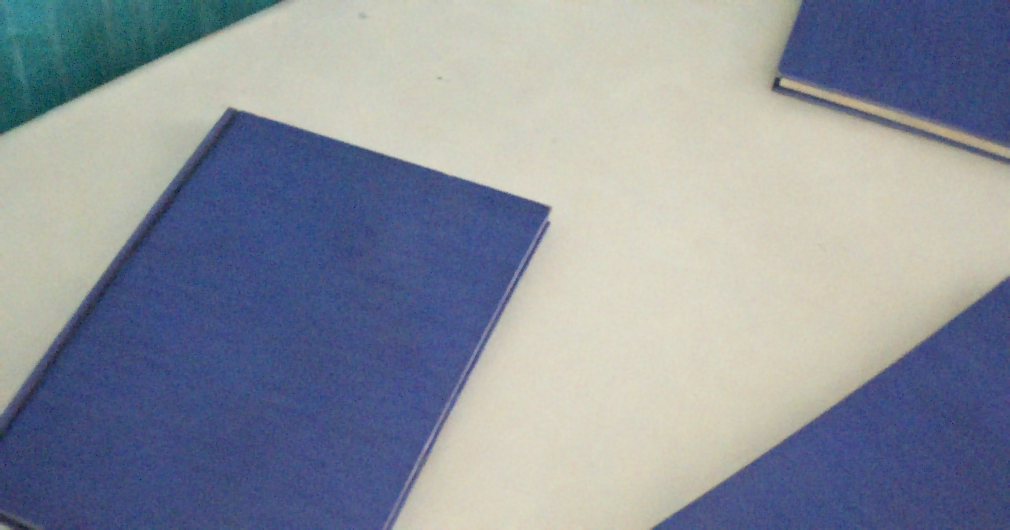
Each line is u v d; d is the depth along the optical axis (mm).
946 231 548
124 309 486
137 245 507
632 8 624
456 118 572
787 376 498
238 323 485
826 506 451
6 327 491
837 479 458
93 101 568
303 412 464
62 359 471
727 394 492
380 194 528
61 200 532
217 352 477
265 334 483
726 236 539
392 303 495
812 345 508
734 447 477
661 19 620
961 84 590
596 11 621
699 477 469
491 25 610
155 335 480
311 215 519
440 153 559
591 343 503
